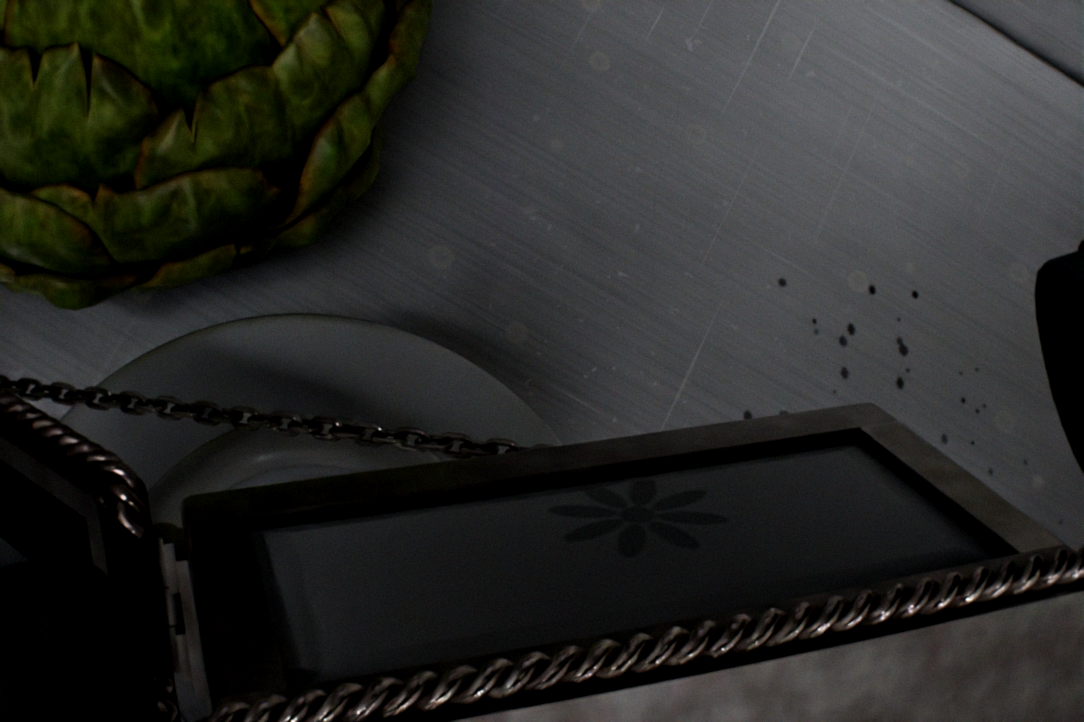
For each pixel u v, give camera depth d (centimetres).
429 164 33.3
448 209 33.1
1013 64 37.8
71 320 30.5
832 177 35.5
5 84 23.0
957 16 37.8
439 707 7.6
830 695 8.3
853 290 34.8
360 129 26.5
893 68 36.9
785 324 34.1
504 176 33.6
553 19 35.1
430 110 33.7
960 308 35.3
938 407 34.4
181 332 31.0
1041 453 34.7
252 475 20.3
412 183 33.1
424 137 33.5
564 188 33.8
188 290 31.3
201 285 31.4
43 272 26.0
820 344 34.2
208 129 24.1
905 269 35.2
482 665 8.1
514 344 32.5
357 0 25.5
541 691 7.7
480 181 33.4
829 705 8.3
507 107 34.1
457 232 33.0
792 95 35.9
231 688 7.9
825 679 8.3
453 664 8.1
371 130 26.7
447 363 22.7
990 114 37.1
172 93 24.3
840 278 34.8
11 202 24.1
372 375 22.2
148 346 30.8
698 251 34.1
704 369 33.3
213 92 23.8
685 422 32.9
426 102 33.7
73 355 30.3
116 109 23.2
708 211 34.5
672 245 34.0
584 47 35.0
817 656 8.2
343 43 25.3
